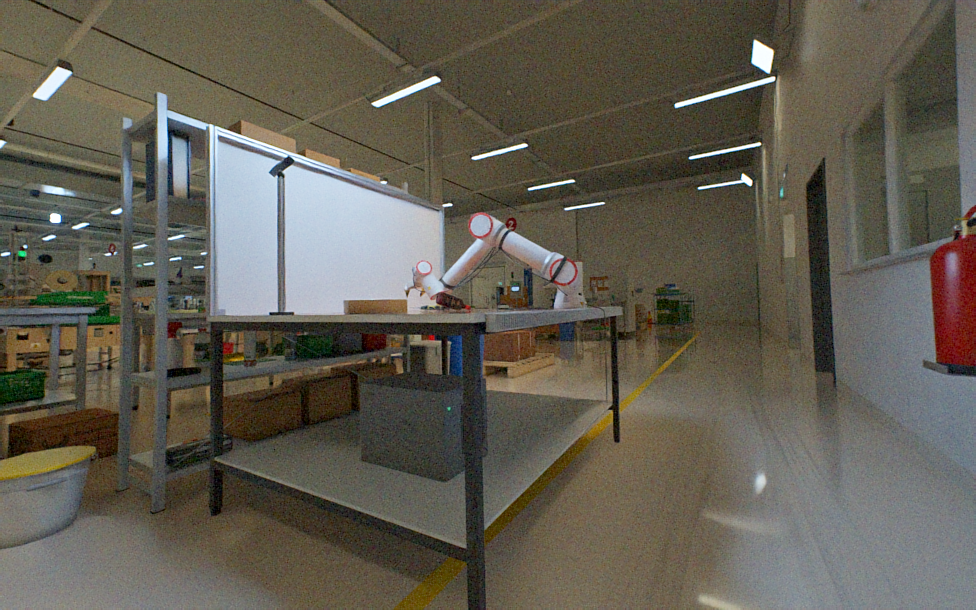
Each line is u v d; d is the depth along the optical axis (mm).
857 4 2583
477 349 964
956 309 1316
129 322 1838
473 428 943
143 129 1804
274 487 1346
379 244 2432
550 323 1277
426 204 2805
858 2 2581
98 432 2211
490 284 25375
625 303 9717
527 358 4957
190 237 21745
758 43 5292
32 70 7977
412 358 3171
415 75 6785
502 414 2095
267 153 1827
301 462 1478
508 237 1748
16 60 7681
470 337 952
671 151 10524
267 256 1813
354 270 2254
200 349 1990
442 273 2944
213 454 1554
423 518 1068
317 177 2061
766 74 6758
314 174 2046
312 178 2035
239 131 2040
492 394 2580
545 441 1660
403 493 1215
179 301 17902
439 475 1295
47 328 4462
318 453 1569
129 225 1853
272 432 2078
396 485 1272
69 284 4833
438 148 9405
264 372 1969
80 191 13235
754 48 5454
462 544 953
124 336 1822
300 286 1954
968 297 1295
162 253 1633
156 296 1624
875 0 2386
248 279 1734
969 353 1294
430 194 9238
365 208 2343
